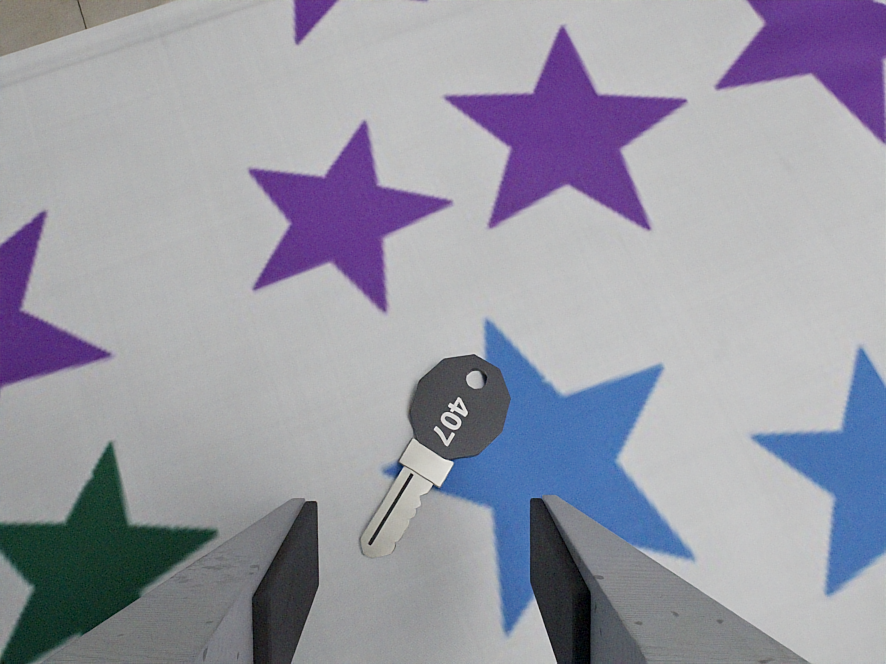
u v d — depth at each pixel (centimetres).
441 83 17.4
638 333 15.3
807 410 14.8
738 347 15.2
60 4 123.0
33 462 14.7
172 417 15.0
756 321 15.4
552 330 15.4
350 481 14.5
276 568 8.1
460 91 17.4
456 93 17.3
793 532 14.0
